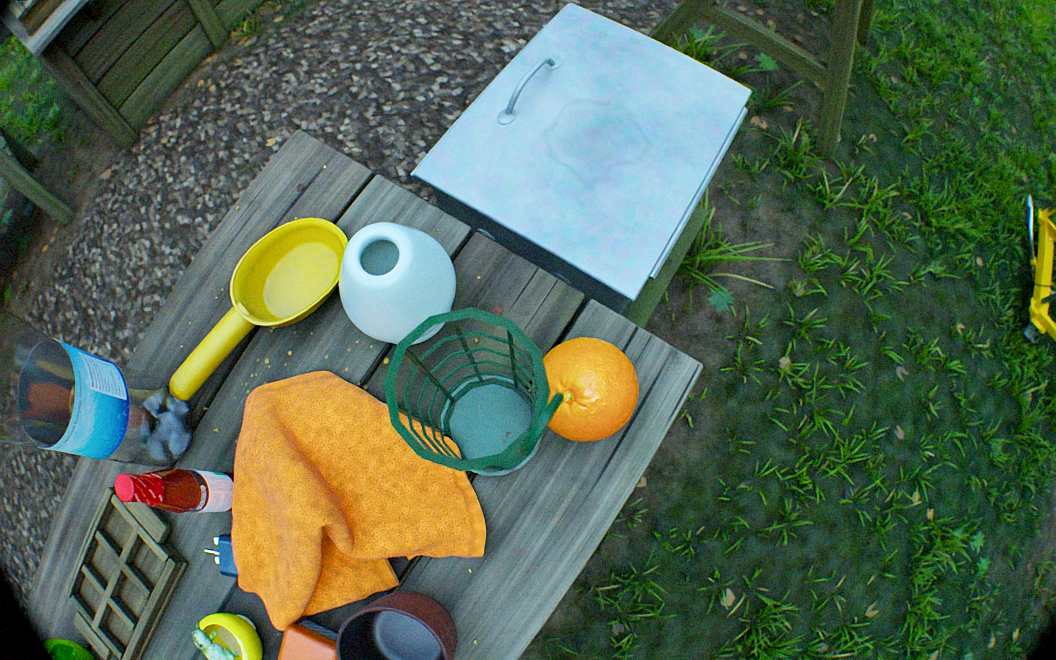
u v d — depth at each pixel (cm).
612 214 71.6
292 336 46.2
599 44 81.6
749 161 140.0
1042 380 121.4
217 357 41.6
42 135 141.9
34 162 135.9
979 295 130.1
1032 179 142.7
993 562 103.3
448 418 43.6
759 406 118.9
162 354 45.0
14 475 101.2
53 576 35.5
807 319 126.1
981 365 122.8
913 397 119.8
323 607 37.6
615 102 77.7
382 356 46.5
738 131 140.9
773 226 133.9
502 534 41.5
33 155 136.2
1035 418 113.5
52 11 93.3
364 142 138.2
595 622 102.7
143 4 112.5
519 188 72.5
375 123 140.3
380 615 37.7
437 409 44.7
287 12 156.4
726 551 108.1
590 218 71.3
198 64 149.4
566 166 73.8
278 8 157.0
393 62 147.8
